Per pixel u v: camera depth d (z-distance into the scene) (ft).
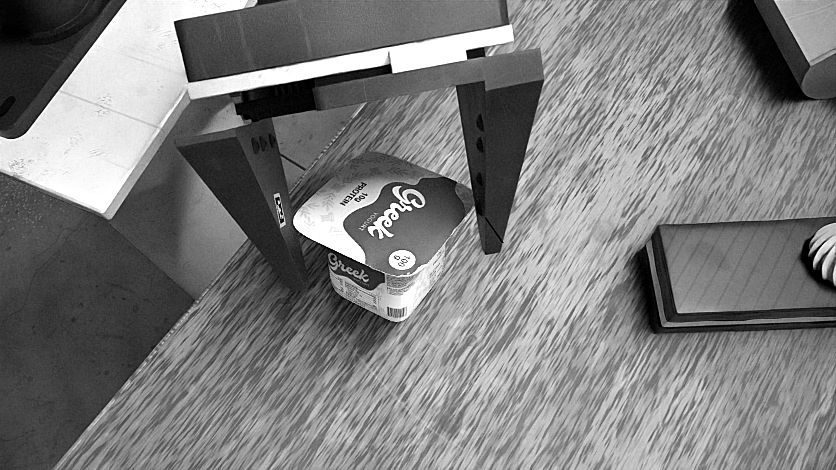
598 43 1.528
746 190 1.365
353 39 0.648
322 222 0.901
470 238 1.342
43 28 1.350
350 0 0.640
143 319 4.184
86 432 1.215
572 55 1.517
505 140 0.735
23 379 4.054
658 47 1.518
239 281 1.320
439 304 1.288
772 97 1.454
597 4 1.574
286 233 0.839
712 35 1.527
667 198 1.363
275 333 1.275
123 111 1.337
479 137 0.759
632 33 1.537
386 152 1.429
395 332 1.268
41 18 1.328
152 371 1.253
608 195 1.371
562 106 1.462
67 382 4.038
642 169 1.392
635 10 1.564
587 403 1.203
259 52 0.645
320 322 1.281
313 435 1.196
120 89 1.359
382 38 0.649
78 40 1.372
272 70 0.651
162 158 1.620
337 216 0.910
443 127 1.450
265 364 1.251
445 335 1.262
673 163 1.396
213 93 0.652
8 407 3.988
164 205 1.780
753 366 1.220
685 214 1.348
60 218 4.493
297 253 0.896
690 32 1.532
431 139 1.439
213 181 0.709
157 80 1.365
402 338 1.263
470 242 1.338
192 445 1.196
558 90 1.479
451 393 1.218
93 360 4.088
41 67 1.347
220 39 0.640
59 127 1.326
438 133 1.444
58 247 4.406
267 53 0.645
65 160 1.294
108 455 1.193
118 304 4.230
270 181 0.797
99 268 4.335
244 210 0.757
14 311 4.234
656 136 1.424
